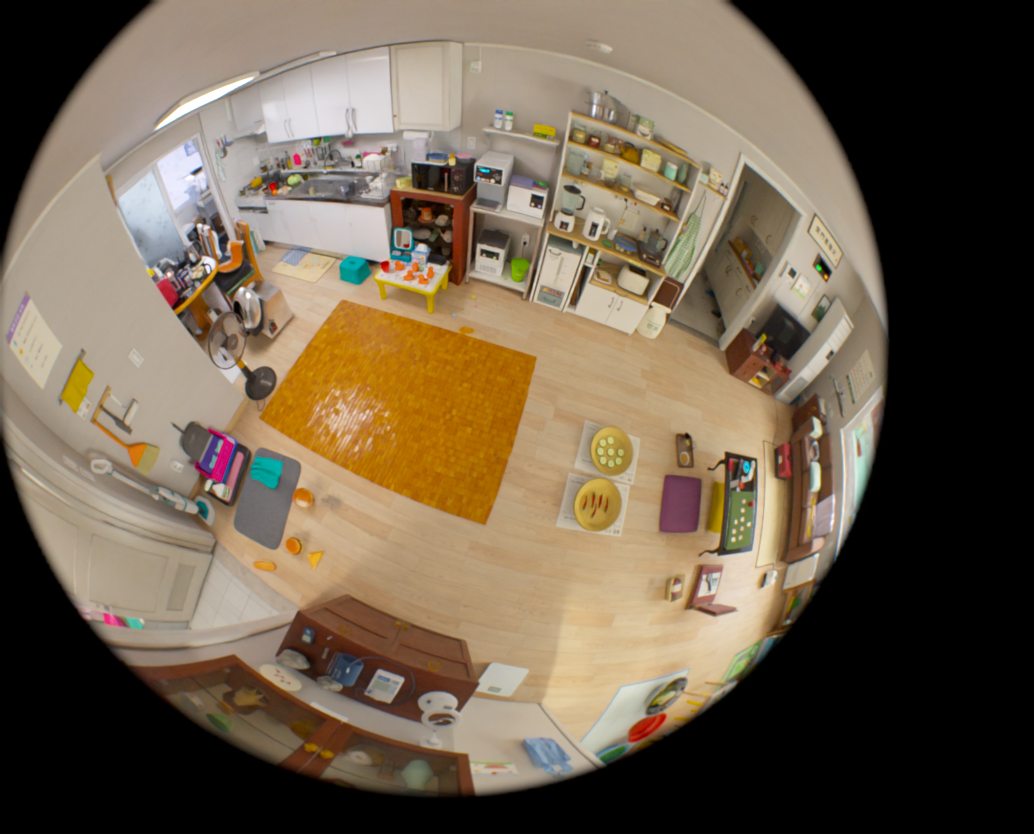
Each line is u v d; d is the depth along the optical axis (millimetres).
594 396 2240
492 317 2740
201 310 2483
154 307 1156
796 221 961
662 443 1936
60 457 357
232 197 2945
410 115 1961
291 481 1827
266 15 252
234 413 2059
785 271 1332
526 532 1652
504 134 1930
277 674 446
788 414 1809
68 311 519
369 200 2464
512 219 2275
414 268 2673
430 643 988
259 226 3248
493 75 1671
